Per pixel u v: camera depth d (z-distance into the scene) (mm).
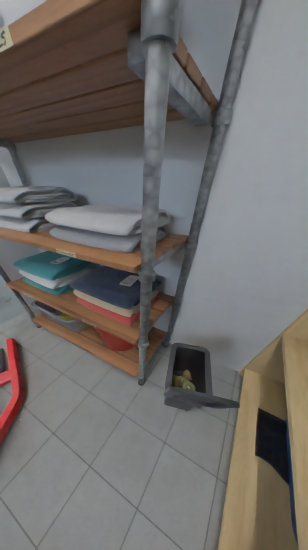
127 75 265
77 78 276
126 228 381
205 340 929
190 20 341
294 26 295
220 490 576
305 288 537
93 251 436
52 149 665
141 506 544
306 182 399
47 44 211
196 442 684
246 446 614
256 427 662
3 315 1318
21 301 1022
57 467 614
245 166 432
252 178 439
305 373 511
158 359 1011
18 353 1025
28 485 576
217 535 501
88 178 667
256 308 662
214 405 495
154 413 768
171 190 550
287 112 352
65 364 969
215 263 630
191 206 550
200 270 678
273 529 465
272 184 428
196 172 489
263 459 584
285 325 647
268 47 318
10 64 247
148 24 159
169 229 635
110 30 189
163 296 827
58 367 952
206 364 708
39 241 502
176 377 863
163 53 172
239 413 704
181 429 720
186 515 531
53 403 794
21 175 779
